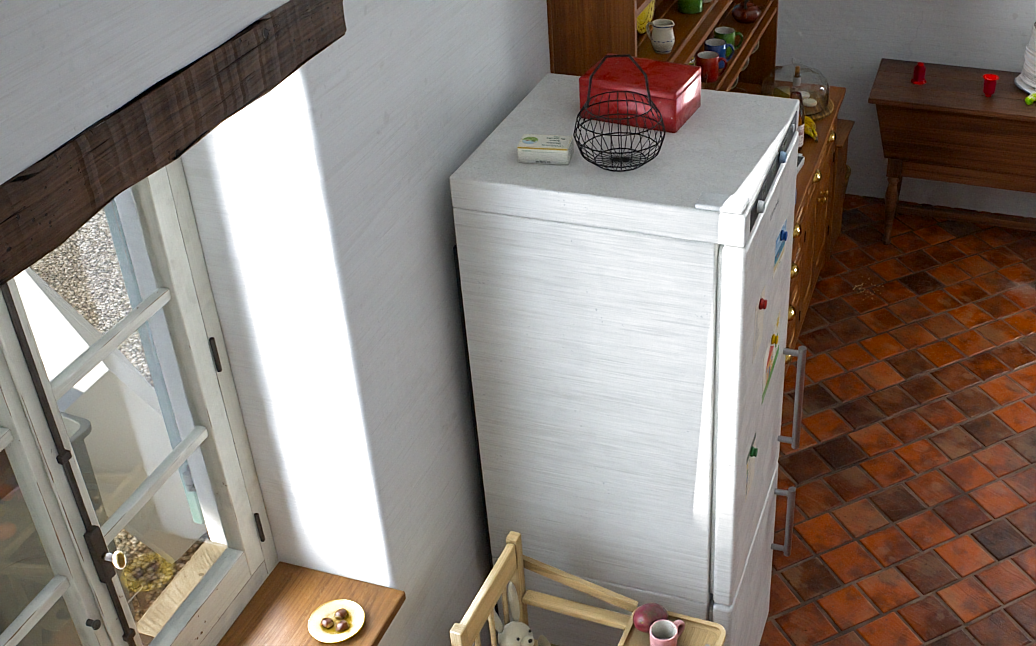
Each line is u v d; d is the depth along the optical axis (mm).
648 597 3029
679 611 3022
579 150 2548
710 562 2916
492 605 2721
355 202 2263
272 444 2551
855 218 6028
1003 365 4950
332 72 2112
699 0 3969
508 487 2970
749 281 2497
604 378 2695
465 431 2965
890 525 4172
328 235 2202
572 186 2488
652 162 2577
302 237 2220
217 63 1774
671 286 2511
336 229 2209
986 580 3933
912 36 5717
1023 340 5103
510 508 3007
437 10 2479
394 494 2614
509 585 2858
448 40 2551
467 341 2761
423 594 2849
